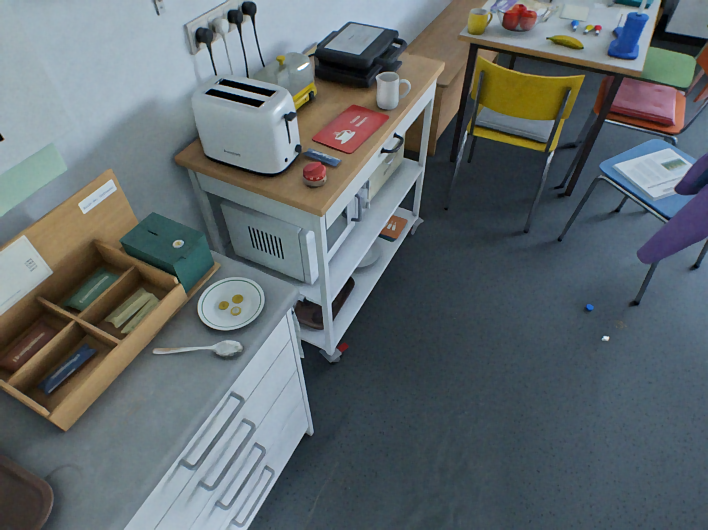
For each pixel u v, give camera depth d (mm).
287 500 1566
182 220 1537
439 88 2470
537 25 2237
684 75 2496
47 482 802
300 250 1485
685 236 1684
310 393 1815
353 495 1573
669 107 2226
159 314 977
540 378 1843
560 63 2117
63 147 1083
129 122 1220
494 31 2200
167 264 988
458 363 1891
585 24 2236
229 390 990
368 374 1865
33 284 973
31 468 817
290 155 1295
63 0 971
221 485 1130
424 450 1667
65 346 947
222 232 1760
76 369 934
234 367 942
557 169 2697
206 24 1323
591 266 2216
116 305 1032
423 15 2809
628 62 1983
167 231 1041
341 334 1831
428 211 2481
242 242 1613
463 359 1902
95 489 793
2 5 774
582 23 2244
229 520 1262
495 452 1659
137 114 1233
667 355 1901
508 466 1627
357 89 1595
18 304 960
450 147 2851
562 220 2422
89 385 869
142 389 912
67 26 996
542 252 2278
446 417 1745
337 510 1544
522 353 1917
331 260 1690
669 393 1794
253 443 1220
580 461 1635
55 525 758
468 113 3096
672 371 1854
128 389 912
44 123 904
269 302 1045
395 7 2419
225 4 1359
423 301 2096
